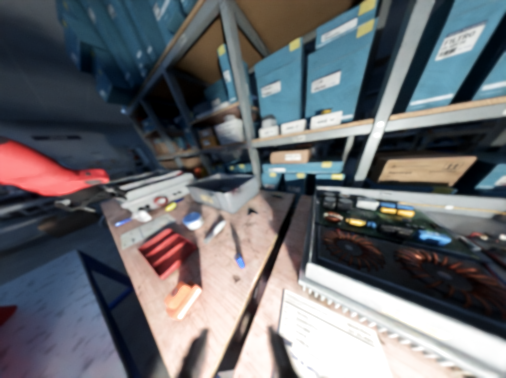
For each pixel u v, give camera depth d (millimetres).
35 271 457
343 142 3322
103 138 3865
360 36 366
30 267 1223
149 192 714
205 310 236
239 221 495
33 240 1732
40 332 277
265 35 599
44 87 1860
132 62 810
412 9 257
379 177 464
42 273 443
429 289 156
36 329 284
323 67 446
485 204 269
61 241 1600
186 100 1199
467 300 136
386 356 162
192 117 925
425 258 186
